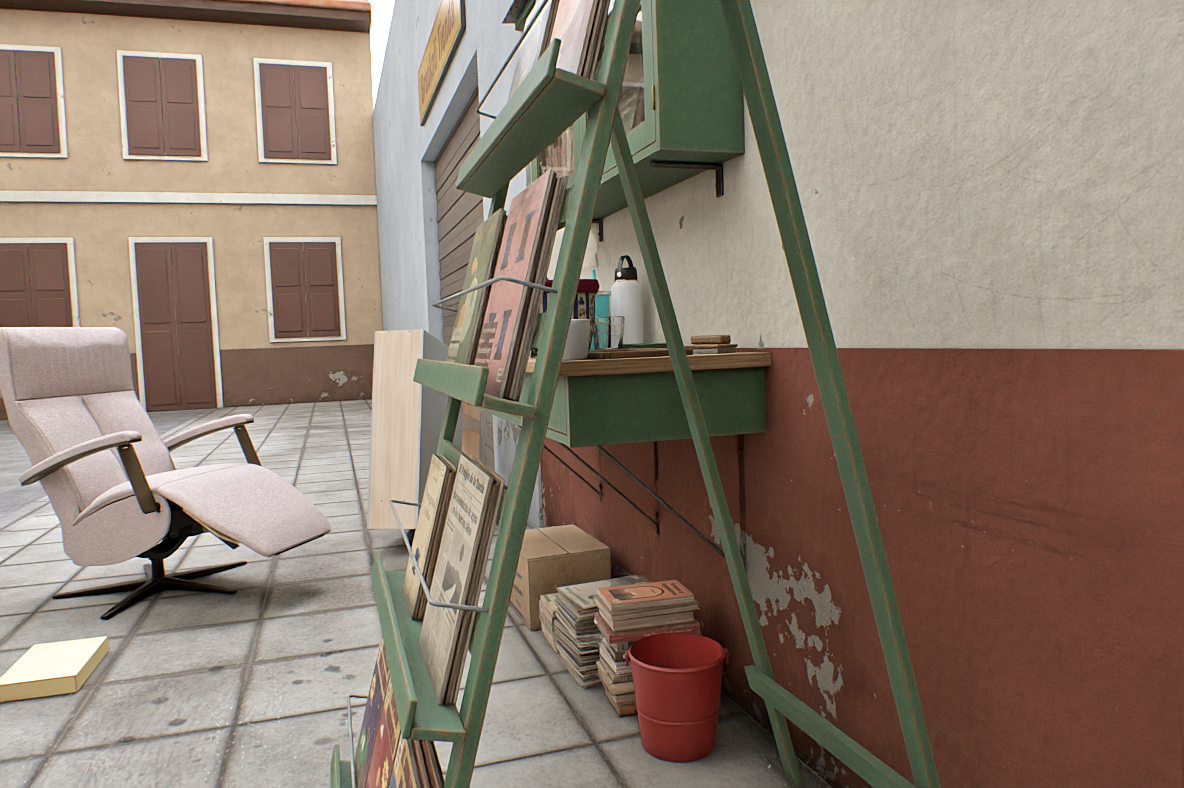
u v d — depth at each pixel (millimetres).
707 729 1696
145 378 12290
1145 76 900
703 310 2018
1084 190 985
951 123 1189
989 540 1157
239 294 12716
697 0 1717
